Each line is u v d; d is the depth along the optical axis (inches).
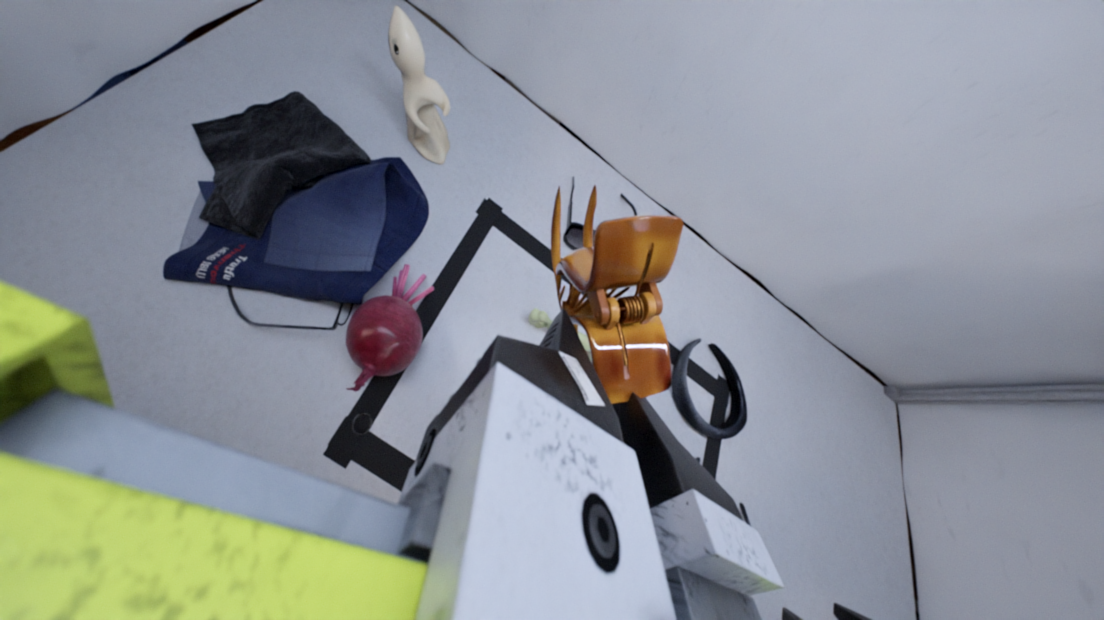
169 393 11.11
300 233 13.03
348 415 12.60
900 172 13.99
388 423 12.97
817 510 18.63
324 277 12.77
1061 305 14.59
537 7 16.69
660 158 19.51
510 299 16.39
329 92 16.64
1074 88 10.10
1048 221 12.66
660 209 22.15
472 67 20.48
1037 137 11.32
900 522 20.48
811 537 17.92
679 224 3.31
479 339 15.23
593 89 18.57
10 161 11.62
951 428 20.93
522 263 17.27
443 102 15.31
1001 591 16.61
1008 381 18.92
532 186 19.11
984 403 19.81
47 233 11.35
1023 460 17.73
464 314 15.37
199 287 12.31
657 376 3.76
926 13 10.52
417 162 17.07
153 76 14.09
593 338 3.65
